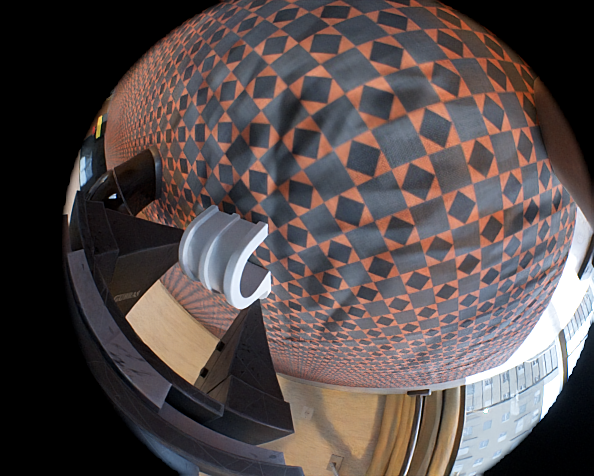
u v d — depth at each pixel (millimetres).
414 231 69
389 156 54
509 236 53
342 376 264
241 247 69
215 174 76
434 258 74
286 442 517
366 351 157
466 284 77
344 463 329
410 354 145
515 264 58
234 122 56
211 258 69
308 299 120
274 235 91
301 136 57
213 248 70
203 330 787
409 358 152
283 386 931
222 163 71
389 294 96
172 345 566
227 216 84
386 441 298
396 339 129
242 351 54
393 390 309
